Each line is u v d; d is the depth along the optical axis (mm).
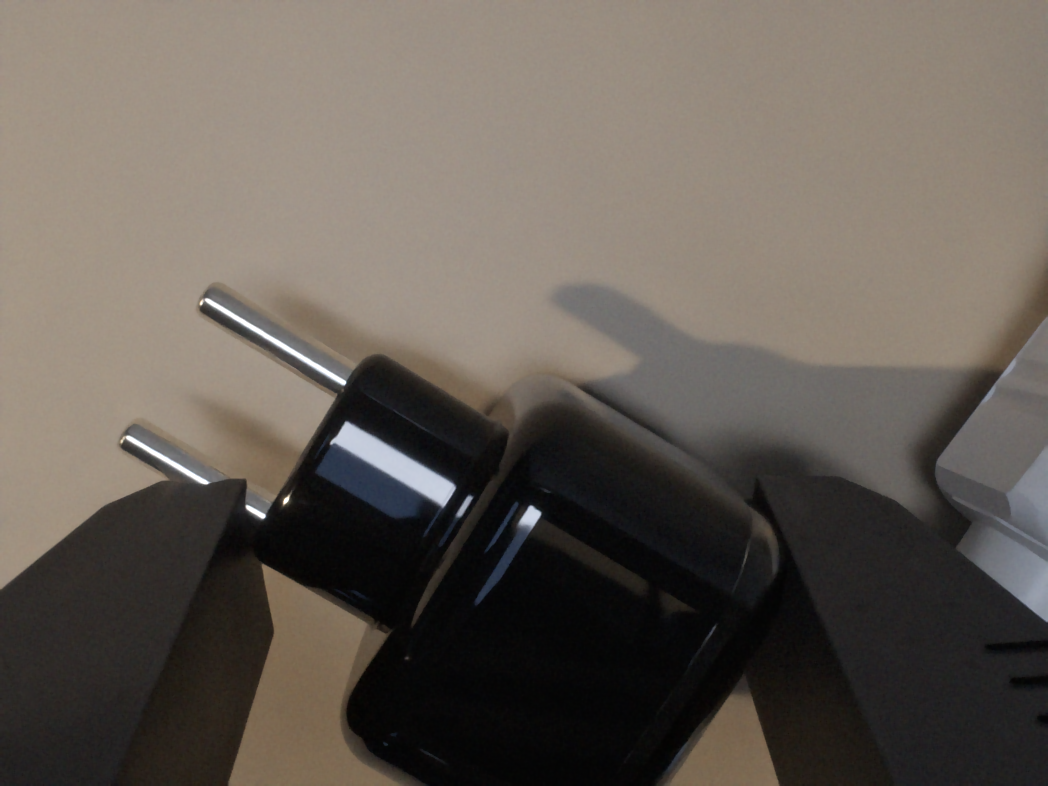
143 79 120
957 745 70
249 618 104
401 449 98
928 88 125
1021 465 107
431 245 125
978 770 68
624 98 123
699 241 126
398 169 123
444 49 121
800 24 123
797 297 128
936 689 75
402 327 126
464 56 121
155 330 125
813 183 126
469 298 126
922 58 124
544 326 127
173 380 126
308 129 122
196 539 93
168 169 122
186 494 100
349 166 123
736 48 123
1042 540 104
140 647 79
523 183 124
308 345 101
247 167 122
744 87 124
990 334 130
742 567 85
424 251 125
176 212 123
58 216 122
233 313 100
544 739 84
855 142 125
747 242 127
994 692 75
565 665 83
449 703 84
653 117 124
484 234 125
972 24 124
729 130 124
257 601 107
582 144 124
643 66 123
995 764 69
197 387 126
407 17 120
